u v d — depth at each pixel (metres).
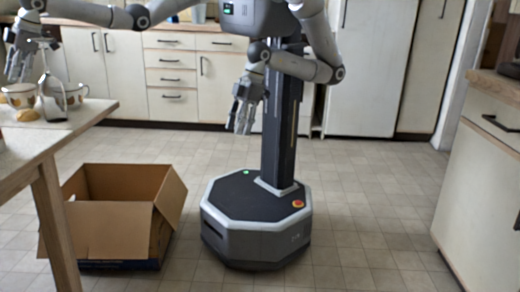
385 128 2.729
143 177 1.628
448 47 2.500
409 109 2.685
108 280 1.377
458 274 1.320
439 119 2.712
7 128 0.870
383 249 1.611
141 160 2.345
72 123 0.919
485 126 1.198
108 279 1.382
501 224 1.093
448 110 2.572
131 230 1.280
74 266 0.995
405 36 2.461
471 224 1.253
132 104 2.735
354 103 2.659
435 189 2.142
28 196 1.897
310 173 2.270
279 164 1.492
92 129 2.817
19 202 1.841
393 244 1.647
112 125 2.873
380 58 2.524
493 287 1.117
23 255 1.485
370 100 2.646
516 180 1.036
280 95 1.382
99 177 1.618
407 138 2.841
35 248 1.527
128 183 1.637
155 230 1.355
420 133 2.822
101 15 1.099
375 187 2.135
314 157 2.496
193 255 1.525
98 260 1.399
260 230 1.326
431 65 2.552
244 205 1.449
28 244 1.548
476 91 1.261
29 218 1.720
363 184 2.164
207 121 2.771
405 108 2.683
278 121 1.426
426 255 1.585
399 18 2.416
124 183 1.636
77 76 2.662
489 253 1.145
